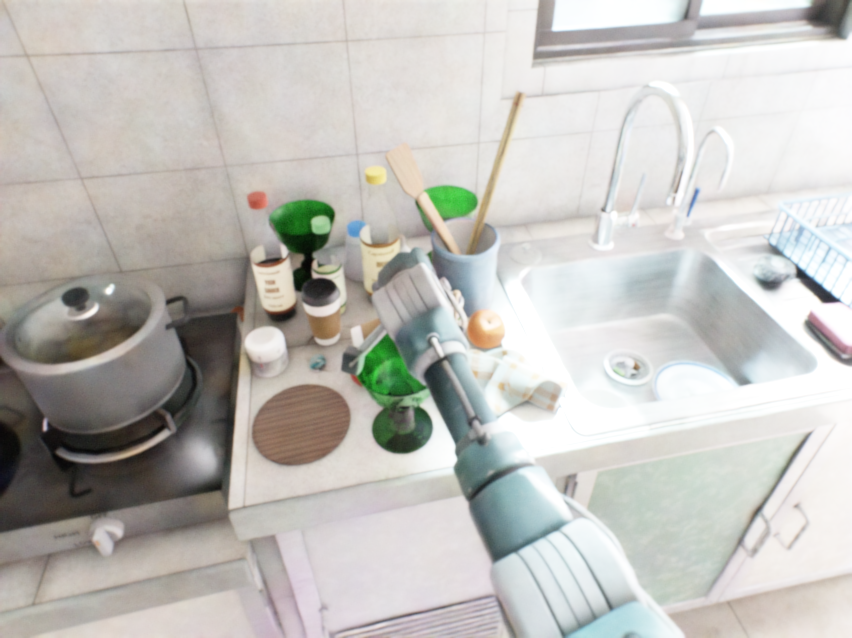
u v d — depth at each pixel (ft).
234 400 3.216
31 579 2.624
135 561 2.680
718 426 2.823
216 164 3.453
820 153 4.426
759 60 3.861
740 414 2.847
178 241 3.705
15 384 3.120
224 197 3.590
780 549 4.222
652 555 3.820
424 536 3.043
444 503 2.890
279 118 3.368
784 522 3.941
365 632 3.587
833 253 3.839
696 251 3.969
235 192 3.586
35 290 3.702
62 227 3.489
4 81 2.969
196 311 4.062
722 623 4.669
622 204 4.308
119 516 2.611
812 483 3.658
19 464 2.731
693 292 4.099
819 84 4.046
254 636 3.297
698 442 2.876
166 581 2.611
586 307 4.083
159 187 3.464
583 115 3.786
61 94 3.055
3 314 3.758
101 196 3.424
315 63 3.226
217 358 3.271
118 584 2.601
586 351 3.993
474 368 2.887
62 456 2.763
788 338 3.330
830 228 3.751
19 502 2.580
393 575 3.226
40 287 3.697
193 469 2.704
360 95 3.388
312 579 3.023
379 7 3.124
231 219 3.691
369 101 3.421
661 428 2.780
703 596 4.483
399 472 2.583
